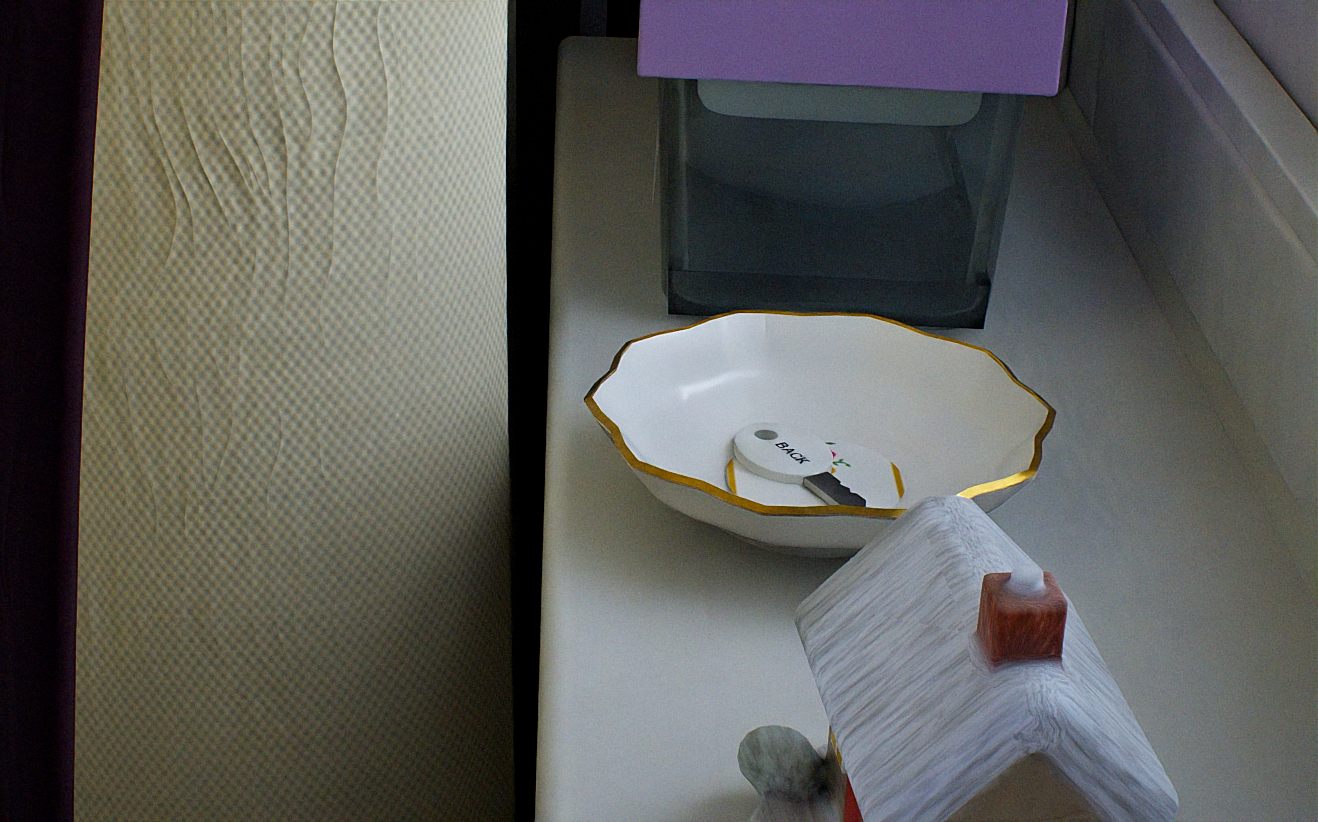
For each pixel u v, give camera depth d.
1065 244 0.660
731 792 0.424
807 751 0.412
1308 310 0.517
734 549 0.501
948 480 0.516
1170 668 0.467
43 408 0.343
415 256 0.522
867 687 0.372
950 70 0.561
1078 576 0.497
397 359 0.528
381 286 0.519
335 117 0.499
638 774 0.428
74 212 0.330
